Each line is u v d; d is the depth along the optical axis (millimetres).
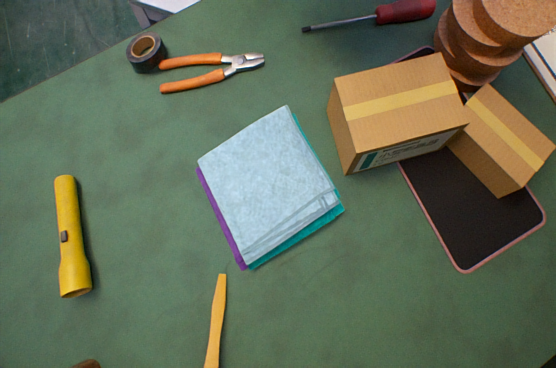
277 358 415
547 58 533
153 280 442
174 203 472
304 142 484
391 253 450
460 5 441
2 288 440
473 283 439
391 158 459
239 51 544
